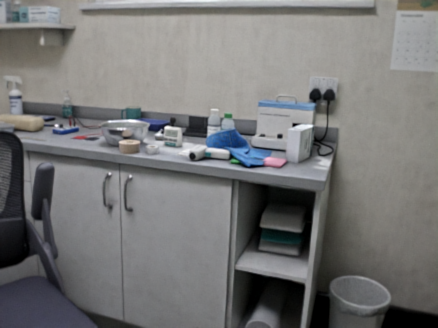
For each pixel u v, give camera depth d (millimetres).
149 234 1590
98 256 1707
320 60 1807
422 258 1832
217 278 1525
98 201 1643
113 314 1750
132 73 2150
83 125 1960
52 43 2171
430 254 1816
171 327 1653
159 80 2104
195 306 1588
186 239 1535
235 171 1382
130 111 2077
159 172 1513
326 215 1949
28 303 1355
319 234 1542
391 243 1868
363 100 1779
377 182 1833
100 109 2246
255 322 1564
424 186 1764
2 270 1946
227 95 1994
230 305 1554
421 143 1732
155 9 2028
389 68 1714
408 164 1769
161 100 2125
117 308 1734
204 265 1532
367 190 1856
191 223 1512
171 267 1587
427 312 1868
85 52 2224
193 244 1529
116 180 1589
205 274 1540
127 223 1616
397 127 1753
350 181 1875
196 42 1991
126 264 1663
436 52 1635
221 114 2026
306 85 1852
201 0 2001
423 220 1796
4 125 1871
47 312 1315
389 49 1698
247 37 1899
